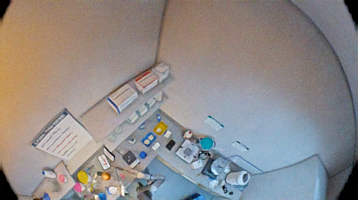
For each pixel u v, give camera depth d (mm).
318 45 226
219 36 658
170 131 1601
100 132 638
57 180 381
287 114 590
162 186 1696
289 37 364
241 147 1115
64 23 251
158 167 1938
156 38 929
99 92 731
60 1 159
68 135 570
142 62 990
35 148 249
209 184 1151
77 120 632
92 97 688
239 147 1137
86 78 561
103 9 385
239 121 948
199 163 1288
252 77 670
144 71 1108
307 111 444
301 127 519
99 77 659
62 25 247
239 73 719
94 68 580
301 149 560
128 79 964
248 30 518
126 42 686
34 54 173
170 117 1683
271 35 440
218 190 1134
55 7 156
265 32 456
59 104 432
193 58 887
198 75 956
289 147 669
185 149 1356
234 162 1391
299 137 555
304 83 407
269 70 562
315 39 227
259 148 947
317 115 372
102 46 541
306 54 324
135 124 1085
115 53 665
